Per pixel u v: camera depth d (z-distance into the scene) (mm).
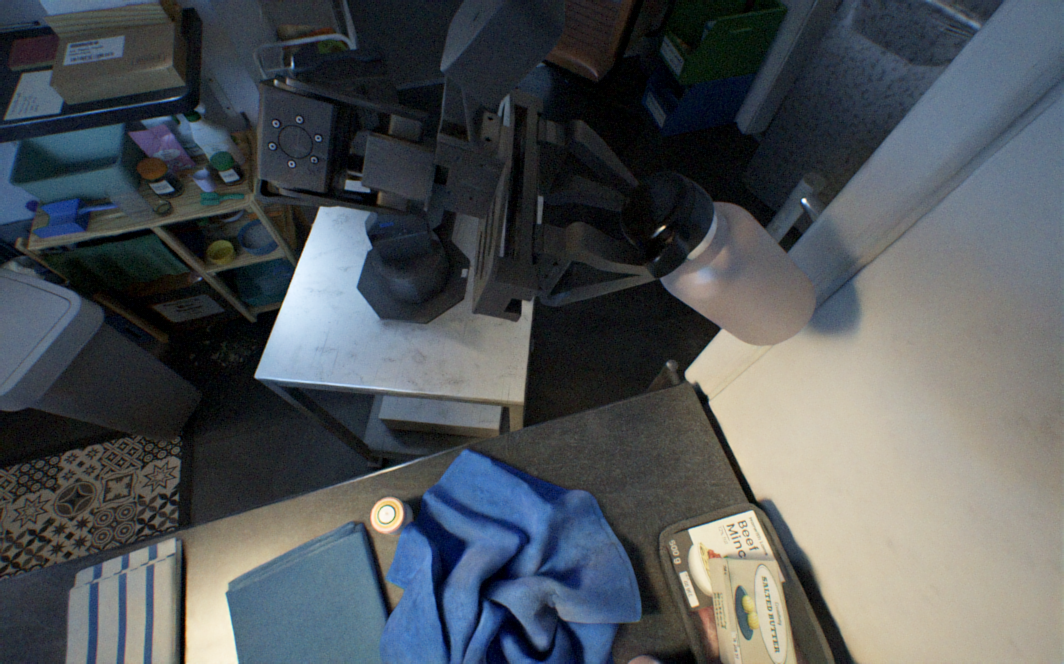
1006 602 343
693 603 517
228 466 1500
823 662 500
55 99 971
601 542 585
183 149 1305
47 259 1253
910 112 326
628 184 295
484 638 485
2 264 1480
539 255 234
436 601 524
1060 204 260
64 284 1366
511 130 243
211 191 1309
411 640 502
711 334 1764
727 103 2195
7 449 1509
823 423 480
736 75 2064
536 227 239
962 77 289
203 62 1245
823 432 483
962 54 288
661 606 560
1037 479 304
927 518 390
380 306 852
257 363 1668
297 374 796
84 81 935
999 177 284
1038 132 261
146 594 543
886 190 354
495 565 529
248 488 1470
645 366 1696
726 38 1883
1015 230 282
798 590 526
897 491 412
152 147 1265
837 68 1539
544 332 1752
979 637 371
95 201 1285
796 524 566
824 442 485
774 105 2166
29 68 1017
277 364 804
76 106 964
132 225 1247
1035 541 314
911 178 334
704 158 2205
